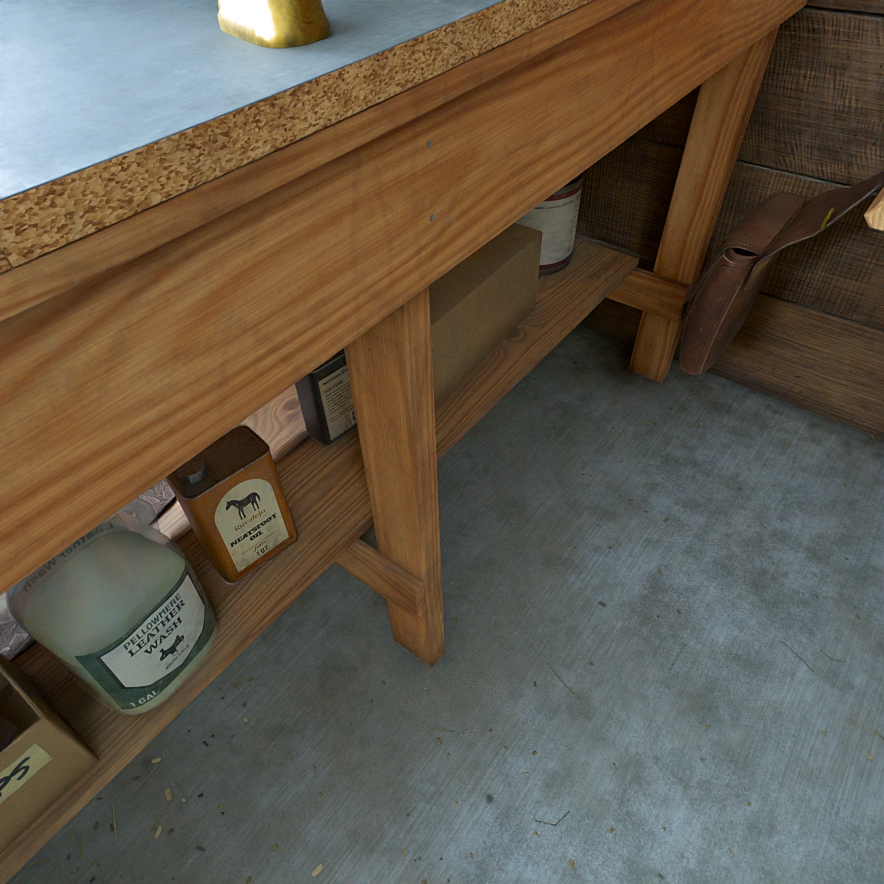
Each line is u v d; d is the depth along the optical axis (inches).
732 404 59.90
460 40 16.06
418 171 18.15
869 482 53.16
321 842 36.52
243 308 15.23
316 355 18.08
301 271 16.21
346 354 26.06
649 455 55.81
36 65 13.88
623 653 43.57
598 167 57.43
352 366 26.32
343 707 41.58
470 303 41.64
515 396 61.49
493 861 35.68
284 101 12.78
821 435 56.90
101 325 12.61
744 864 35.39
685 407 59.80
